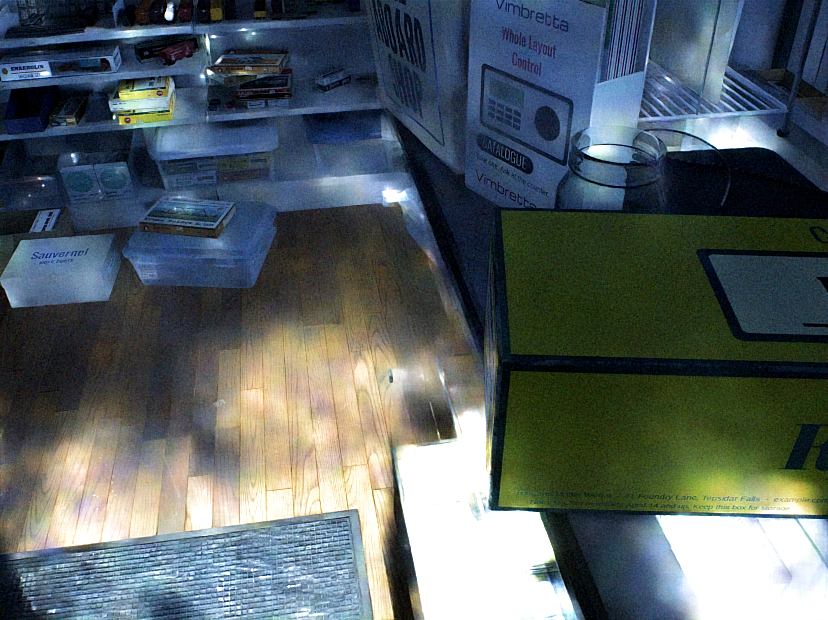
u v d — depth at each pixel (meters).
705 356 0.373
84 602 1.435
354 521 1.595
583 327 0.392
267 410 1.867
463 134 0.743
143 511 1.619
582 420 0.392
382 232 2.542
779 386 0.372
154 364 2.008
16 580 1.472
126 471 1.710
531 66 0.623
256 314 2.182
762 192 0.748
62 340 2.092
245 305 2.217
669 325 0.393
